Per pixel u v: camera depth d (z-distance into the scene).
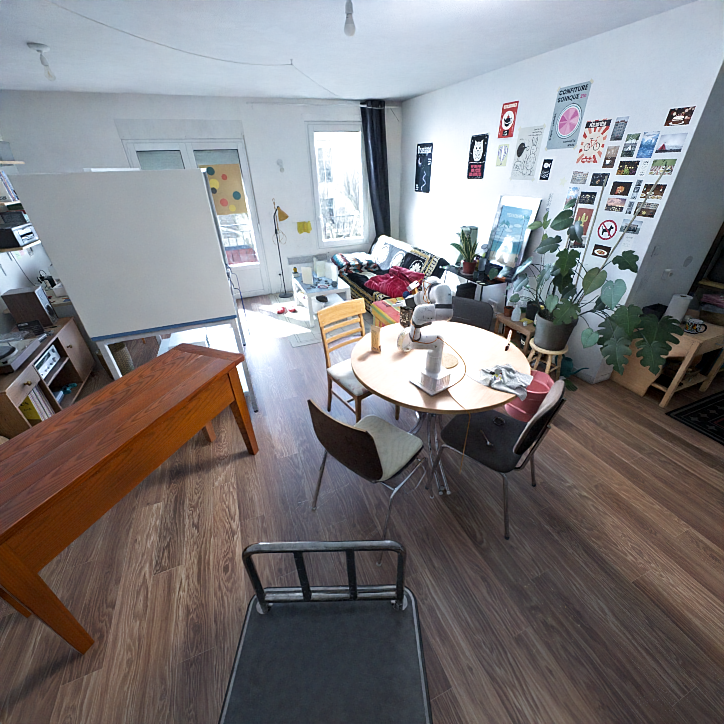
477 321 2.569
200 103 3.948
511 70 3.048
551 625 1.454
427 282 1.575
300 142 4.511
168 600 1.580
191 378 1.807
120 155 3.901
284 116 4.310
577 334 3.007
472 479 2.130
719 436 2.386
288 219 4.910
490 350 2.073
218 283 2.171
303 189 4.796
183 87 3.503
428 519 1.900
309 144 4.573
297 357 3.545
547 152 2.898
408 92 4.119
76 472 1.263
